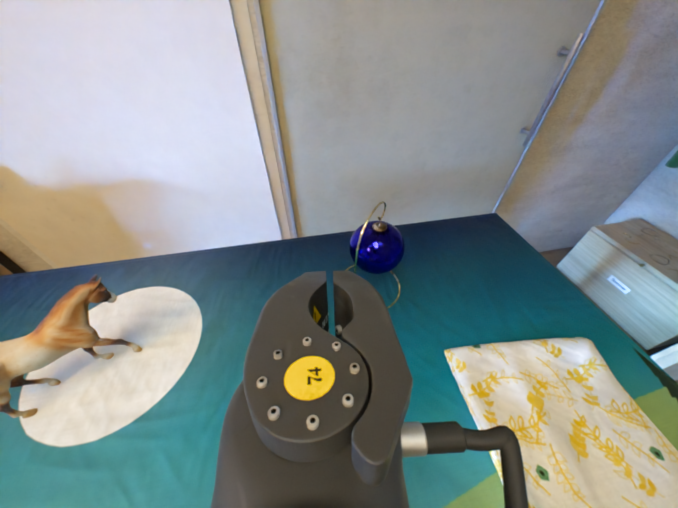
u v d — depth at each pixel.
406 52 0.749
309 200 1.050
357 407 0.077
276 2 0.622
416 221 1.258
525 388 0.364
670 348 0.763
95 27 0.606
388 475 0.072
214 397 0.372
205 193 0.966
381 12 0.674
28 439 0.334
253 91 0.779
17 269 1.018
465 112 0.914
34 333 0.315
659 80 1.018
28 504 0.288
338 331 0.158
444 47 0.759
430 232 0.643
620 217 1.584
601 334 0.438
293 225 1.114
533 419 0.338
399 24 0.699
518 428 0.334
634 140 1.221
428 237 0.629
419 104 0.863
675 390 0.370
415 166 1.034
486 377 0.380
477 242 0.614
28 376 0.394
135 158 0.831
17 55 0.611
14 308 0.486
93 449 0.327
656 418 0.345
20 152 0.753
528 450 0.316
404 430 0.093
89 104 0.708
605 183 1.402
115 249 1.061
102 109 0.722
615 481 0.294
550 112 1.028
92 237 1.001
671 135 1.244
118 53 0.647
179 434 0.339
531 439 0.324
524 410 0.347
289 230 1.194
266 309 0.124
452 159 1.044
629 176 1.400
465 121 0.938
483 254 0.584
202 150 0.855
